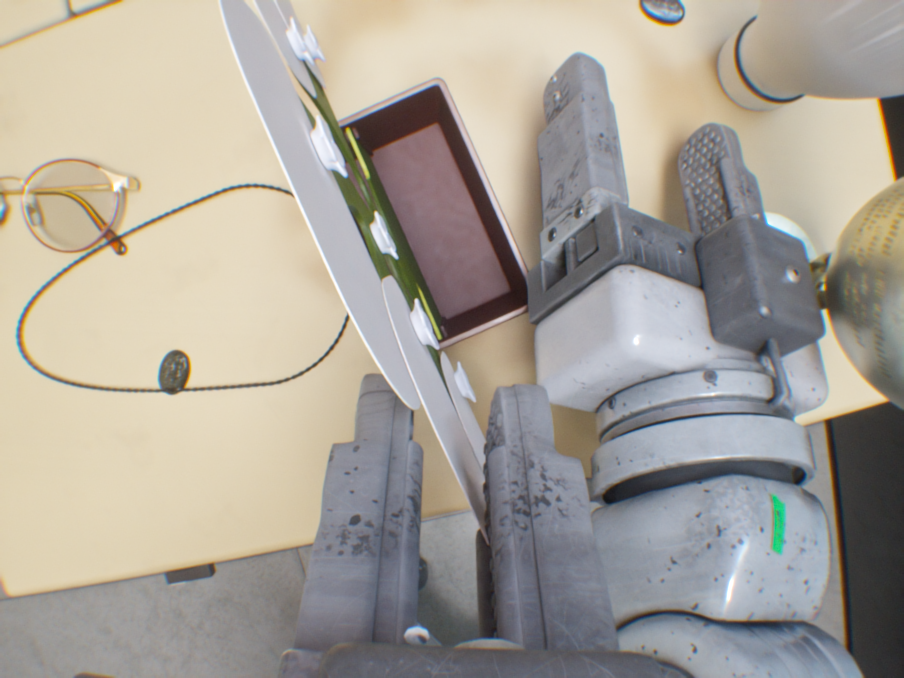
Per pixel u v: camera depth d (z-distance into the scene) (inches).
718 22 13.00
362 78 13.17
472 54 13.11
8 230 13.52
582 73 9.91
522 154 13.35
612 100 13.21
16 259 13.60
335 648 2.39
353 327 13.77
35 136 13.28
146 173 13.39
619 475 7.94
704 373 7.85
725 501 7.01
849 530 35.27
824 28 8.10
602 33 13.05
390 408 5.44
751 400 7.83
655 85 13.17
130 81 13.16
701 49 13.08
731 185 10.71
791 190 13.41
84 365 13.87
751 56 11.56
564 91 10.23
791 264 8.14
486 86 13.19
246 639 38.10
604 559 7.97
